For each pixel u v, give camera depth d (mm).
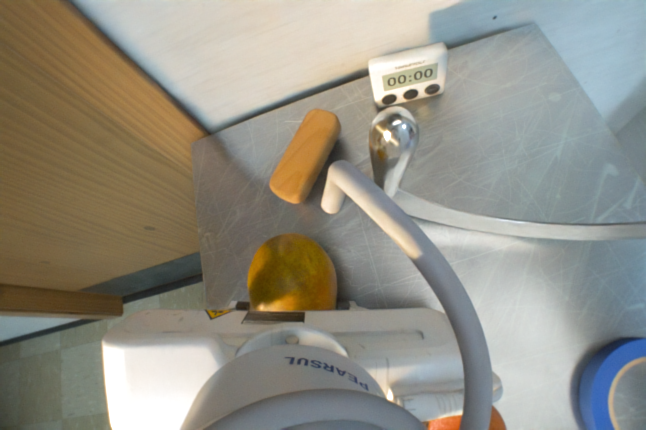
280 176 303
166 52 288
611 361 208
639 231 196
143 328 165
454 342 162
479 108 316
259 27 292
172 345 135
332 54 345
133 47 273
